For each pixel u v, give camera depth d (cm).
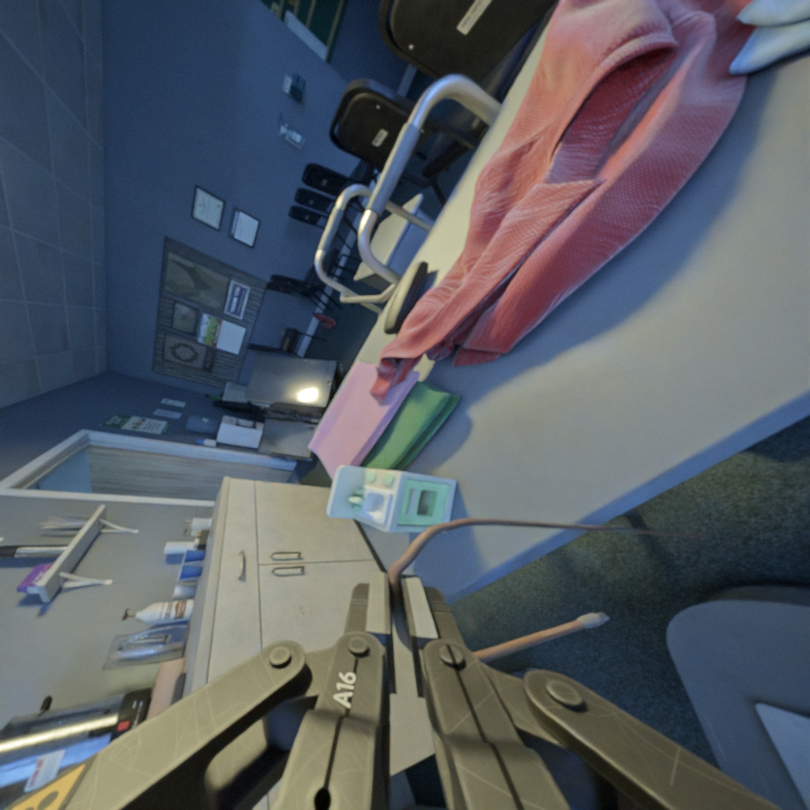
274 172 282.3
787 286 14.3
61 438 208.0
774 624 32.3
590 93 22.0
